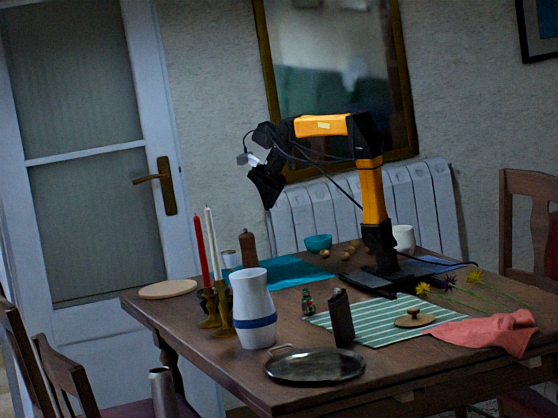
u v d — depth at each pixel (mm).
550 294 4002
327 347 3787
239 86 5486
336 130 4301
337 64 5577
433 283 4247
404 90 5676
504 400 4224
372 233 4305
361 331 3922
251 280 3882
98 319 5305
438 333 3787
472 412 5450
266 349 3902
